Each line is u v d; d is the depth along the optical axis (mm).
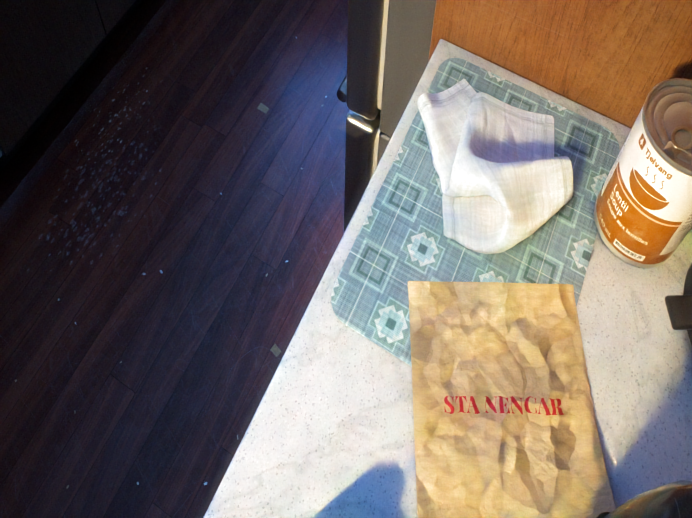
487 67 718
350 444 525
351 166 1046
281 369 554
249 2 2131
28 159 1829
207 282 1651
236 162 1828
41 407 1499
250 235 1717
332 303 581
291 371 553
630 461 520
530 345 563
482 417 533
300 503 503
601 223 611
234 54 2022
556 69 686
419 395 541
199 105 1925
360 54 874
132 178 1800
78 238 1710
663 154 512
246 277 1659
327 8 2120
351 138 1000
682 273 599
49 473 1430
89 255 1686
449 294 585
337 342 566
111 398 1510
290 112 1914
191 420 1487
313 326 573
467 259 603
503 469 515
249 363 1551
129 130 1879
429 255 605
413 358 556
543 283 592
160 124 1890
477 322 572
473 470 515
